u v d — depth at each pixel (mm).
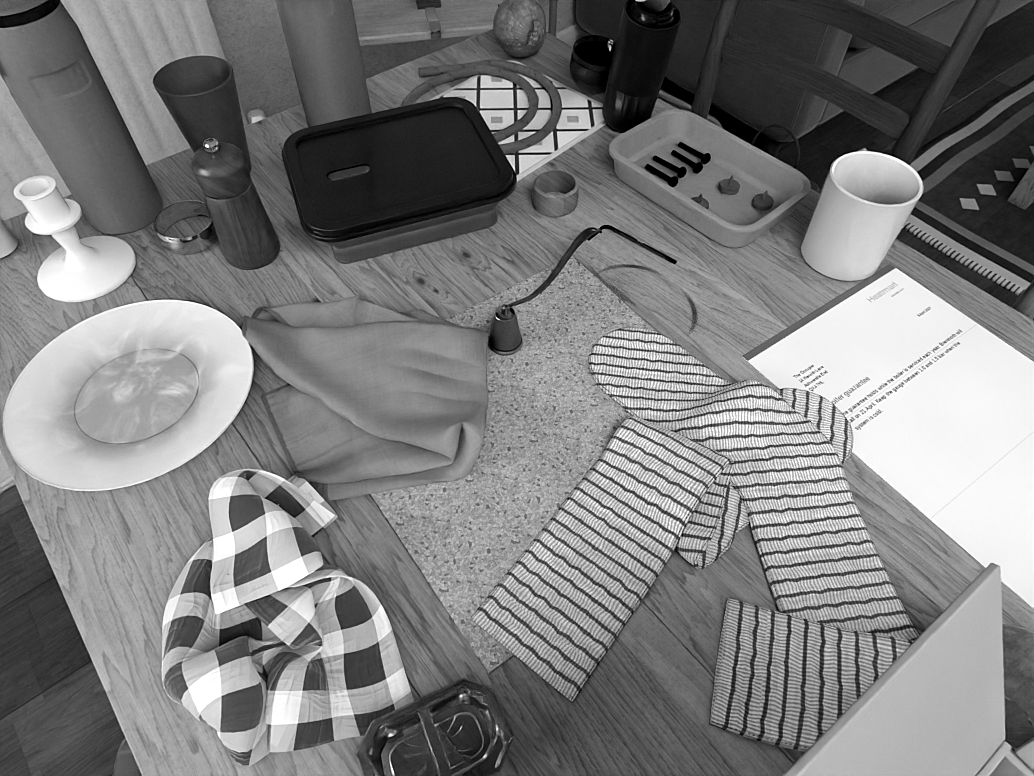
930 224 1876
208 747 449
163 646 464
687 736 453
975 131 2132
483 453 575
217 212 658
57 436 575
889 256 723
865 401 612
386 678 472
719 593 510
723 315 673
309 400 606
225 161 627
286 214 762
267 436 591
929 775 293
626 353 635
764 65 1203
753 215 757
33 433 573
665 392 608
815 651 478
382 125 759
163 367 624
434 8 1425
